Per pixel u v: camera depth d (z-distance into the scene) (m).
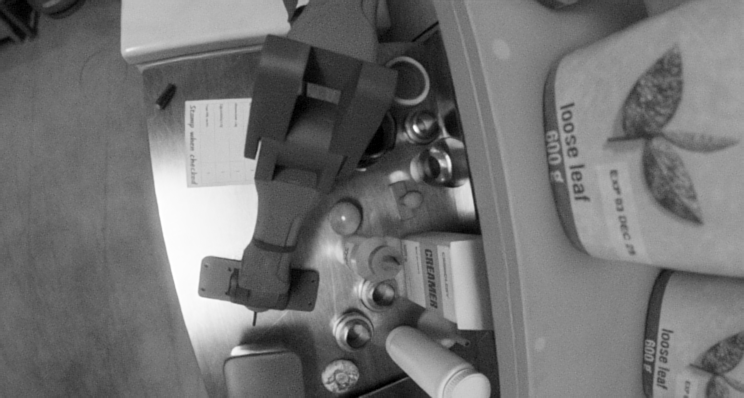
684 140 0.129
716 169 0.116
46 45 1.071
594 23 0.245
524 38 0.217
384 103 0.235
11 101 1.022
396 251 0.483
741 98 0.100
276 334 0.596
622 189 0.168
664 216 0.148
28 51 1.038
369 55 0.231
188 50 0.574
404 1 0.771
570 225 0.213
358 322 0.601
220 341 0.565
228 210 0.574
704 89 0.115
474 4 0.204
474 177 0.222
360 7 0.231
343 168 0.293
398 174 0.672
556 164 0.212
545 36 0.223
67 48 1.111
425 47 0.690
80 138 1.152
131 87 1.222
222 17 0.565
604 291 0.240
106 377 1.167
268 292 0.454
